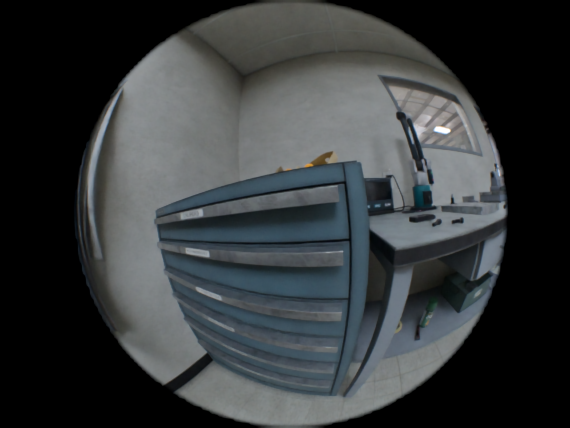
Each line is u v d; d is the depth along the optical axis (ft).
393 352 1.024
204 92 2.135
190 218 0.974
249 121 3.520
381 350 0.572
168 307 1.312
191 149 2.142
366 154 2.680
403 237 0.640
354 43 1.810
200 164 2.399
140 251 1.145
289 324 0.867
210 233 1.031
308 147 3.068
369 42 1.537
